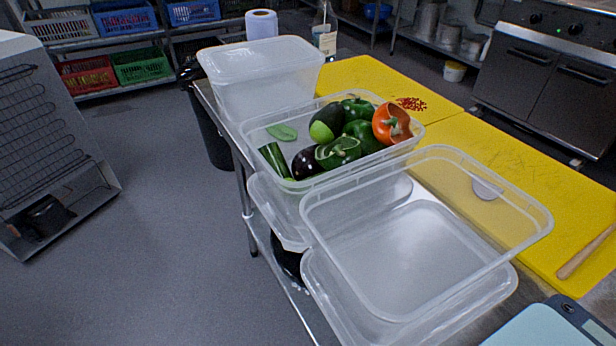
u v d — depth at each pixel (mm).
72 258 1597
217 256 1608
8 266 1563
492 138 791
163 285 1490
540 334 437
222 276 1526
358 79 1032
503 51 2166
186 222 1770
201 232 1719
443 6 3079
